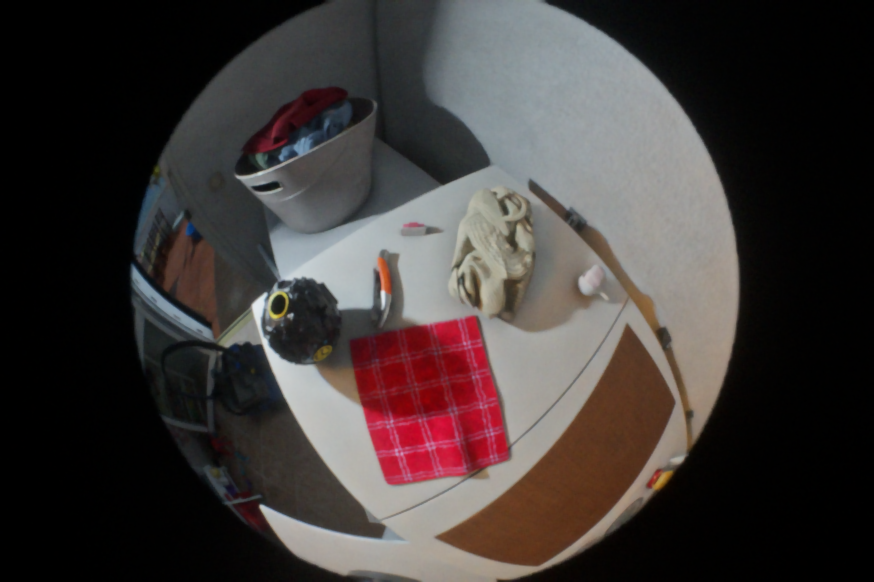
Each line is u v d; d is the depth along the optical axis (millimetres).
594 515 145
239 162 404
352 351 306
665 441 187
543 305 345
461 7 208
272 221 667
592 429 249
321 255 379
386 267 356
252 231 963
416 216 417
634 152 257
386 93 803
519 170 582
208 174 515
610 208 401
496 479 228
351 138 411
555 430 258
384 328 326
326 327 246
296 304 225
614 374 287
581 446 238
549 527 160
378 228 404
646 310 417
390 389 286
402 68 600
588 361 303
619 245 428
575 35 124
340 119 433
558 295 353
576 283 363
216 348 631
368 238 394
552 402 278
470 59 395
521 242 322
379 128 1037
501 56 326
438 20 299
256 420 1029
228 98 307
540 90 341
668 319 346
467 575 119
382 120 1002
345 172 484
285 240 627
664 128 142
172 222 1905
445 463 238
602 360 302
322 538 170
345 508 819
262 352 1130
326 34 353
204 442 737
